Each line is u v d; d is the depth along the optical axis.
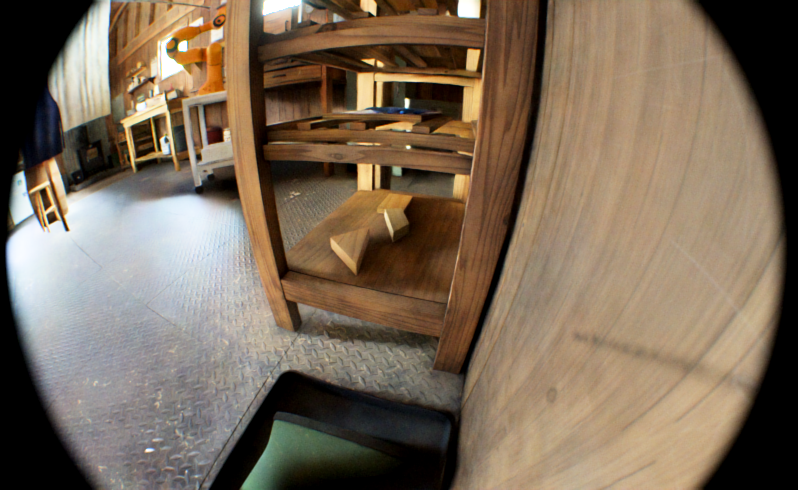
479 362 0.416
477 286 0.420
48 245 0.837
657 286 0.071
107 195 1.763
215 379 0.476
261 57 0.327
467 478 0.252
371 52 0.546
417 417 0.452
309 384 0.499
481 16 0.571
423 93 1.855
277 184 1.706
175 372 0.461
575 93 0.160
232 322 0.637
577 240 0.155
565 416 0.114
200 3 1.669
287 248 0.989
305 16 1.718
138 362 0.447
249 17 0.275
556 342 0.158
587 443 0.084
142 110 2.009
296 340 0.615
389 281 0.559
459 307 0.452
